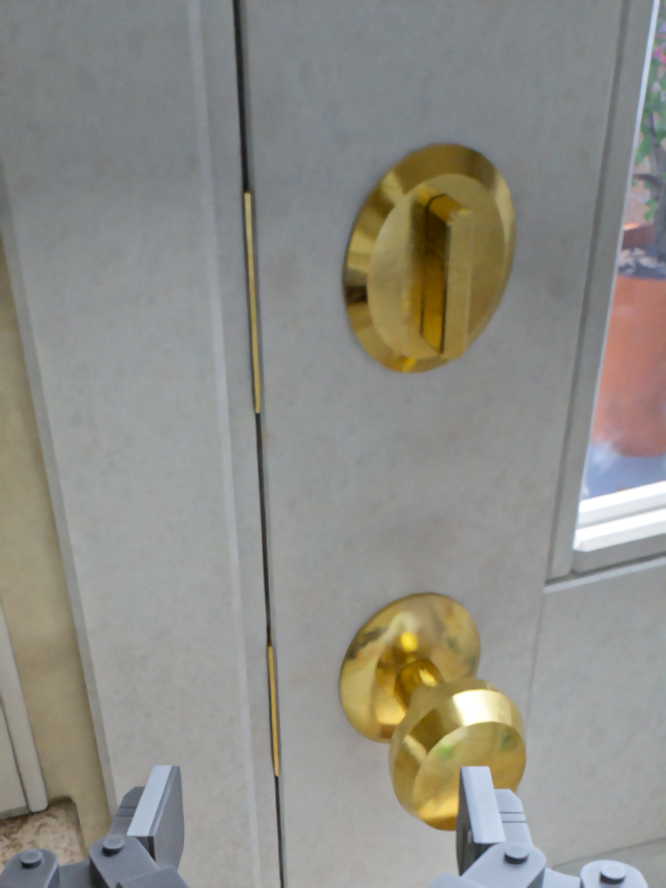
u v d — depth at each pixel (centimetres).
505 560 39.6
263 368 33.3
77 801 42.0
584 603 41.6
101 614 35.3
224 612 36.2
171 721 38.6
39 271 28.5
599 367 35.8
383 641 39.7
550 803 48.2
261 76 28.4
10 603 36.1
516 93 30.0
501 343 34.4
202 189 28.1
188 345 30.5
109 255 28.6
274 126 29.2
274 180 30.1
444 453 36.4
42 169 27.1
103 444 31.8
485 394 35.4
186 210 28.3
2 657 36.3
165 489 33.1
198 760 40.0
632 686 44.9
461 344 31.5
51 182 27.3
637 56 30.2
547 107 30.4
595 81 30.2
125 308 29.5
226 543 34.6
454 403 35.3
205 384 31.3
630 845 52.6
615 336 230.0
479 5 28.5
